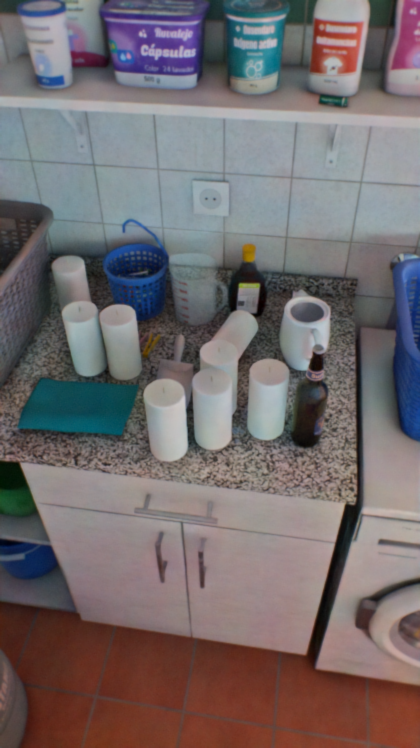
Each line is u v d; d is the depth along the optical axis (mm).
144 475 1151
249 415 1168
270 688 1701
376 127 1221
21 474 1655
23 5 1026
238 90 1060
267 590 1441
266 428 1159
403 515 1128
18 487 1625
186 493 1207
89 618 1731
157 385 1081
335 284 1483
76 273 1341
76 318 1218
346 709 1661
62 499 1298
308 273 1490
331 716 1649
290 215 1388
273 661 1753
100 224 1486
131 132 1309
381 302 1516
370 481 1173
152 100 1042
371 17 1089
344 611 1443
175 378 1305
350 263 1451
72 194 1439
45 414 1210
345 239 1409
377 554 1244
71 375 1319
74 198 1446
